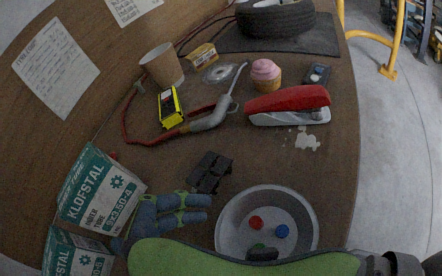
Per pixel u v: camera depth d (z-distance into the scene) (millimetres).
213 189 221
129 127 420
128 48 515
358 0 2823
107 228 225
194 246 64
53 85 308
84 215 185
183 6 663
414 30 1458
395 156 818
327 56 333
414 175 676
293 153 237
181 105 376
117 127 448
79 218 178
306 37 399
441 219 372
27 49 177
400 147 826
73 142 414
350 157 201
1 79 118
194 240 210
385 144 897
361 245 655
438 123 685
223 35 562
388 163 823
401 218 601
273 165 237
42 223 292
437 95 777
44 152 317
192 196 157
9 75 145
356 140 210
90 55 394
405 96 988
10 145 193
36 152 289
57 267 112
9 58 123
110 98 513
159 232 127
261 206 207
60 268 117
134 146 365
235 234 195
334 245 151
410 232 513
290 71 337
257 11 376
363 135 1007
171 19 636
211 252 62
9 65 133
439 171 542
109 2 364
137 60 567
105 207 217
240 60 422
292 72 334
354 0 2837
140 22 514
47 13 183
